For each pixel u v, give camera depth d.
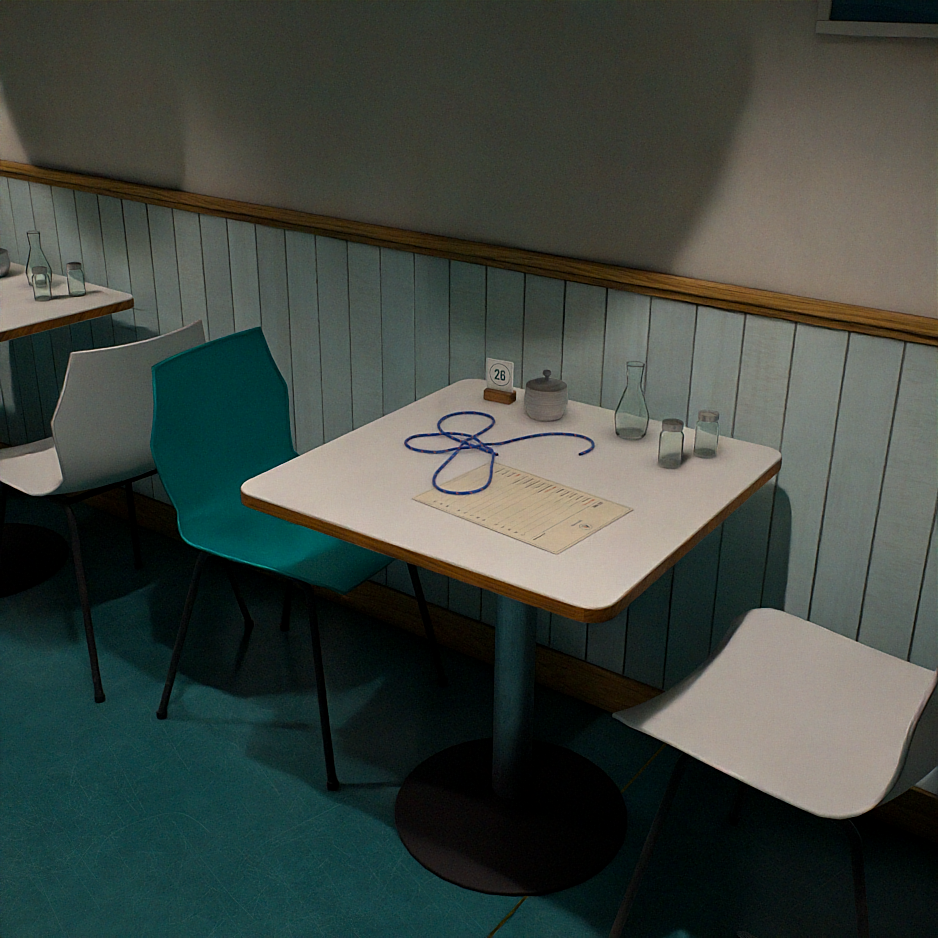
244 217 2.826
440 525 1.846
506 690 2.195
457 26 2.332
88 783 2.415
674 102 2.120
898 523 2.121
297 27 2.565
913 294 1.984
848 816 1.621
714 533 2.351
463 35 2.330
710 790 2.412
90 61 2.985
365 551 2.380
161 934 2.050
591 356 2.386
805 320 2.094
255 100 2.704
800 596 2.284
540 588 1.666
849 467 2.141
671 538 1.813
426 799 2.352
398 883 2.163
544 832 2.256
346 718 2.623
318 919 2.083
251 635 2.936
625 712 1.868
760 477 2.038
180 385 2.427
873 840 2.284
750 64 2.020
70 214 3.218
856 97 1.938
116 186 3.047
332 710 2.650
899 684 1.950
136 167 3.012
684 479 2.017
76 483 2.560
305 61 2.582
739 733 1.832
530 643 2.162
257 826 2.300
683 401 2.296
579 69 2.208
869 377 2.066
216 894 2.136
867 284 2.023
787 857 2.238
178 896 2.131
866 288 2.027
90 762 2.476
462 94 2.375
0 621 2.988
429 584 2.869
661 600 2.479
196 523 2.433
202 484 2.496
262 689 2.722
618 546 1.786
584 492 1.961
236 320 2.968
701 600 2.421
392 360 2.705
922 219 1.938
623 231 2.262
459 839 2.243
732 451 2.132
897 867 2.219
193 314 3.056
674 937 2.054
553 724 2.610
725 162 2.101
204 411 2.498
